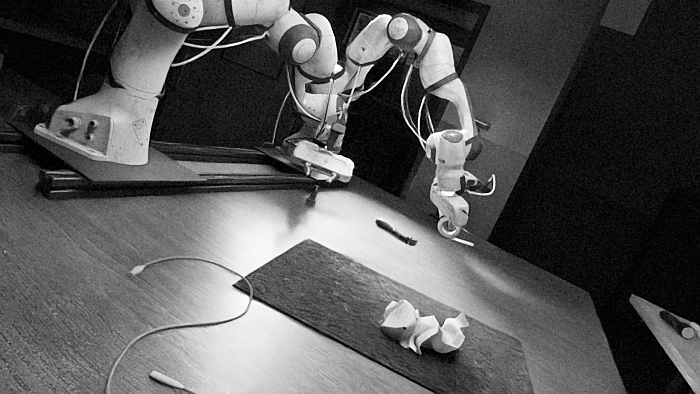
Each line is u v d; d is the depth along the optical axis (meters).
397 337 0.766
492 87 2.888
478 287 1.258
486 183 1.467
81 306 0.528
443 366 0.739
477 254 1.647
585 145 5.989
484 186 1.454
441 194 1.459
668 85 5.583
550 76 2.752
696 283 5.167
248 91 3.381
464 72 2.952
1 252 0.559
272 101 3.383
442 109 3.019
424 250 1.403
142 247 0.720
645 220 5.752
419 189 3.104
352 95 1.539
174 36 0.845
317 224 1.215
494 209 2.918
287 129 3.415
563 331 1.185
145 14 0.813
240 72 3.358
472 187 1.452
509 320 1.098
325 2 3.221
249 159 1.548
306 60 1.116
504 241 6.450
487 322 1.025
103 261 0.637
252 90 3.378
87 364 0.450
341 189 1.771
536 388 0.805
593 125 5.940
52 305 0.509
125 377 0.455
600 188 5.942
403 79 6.673
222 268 0.764
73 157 0.835
